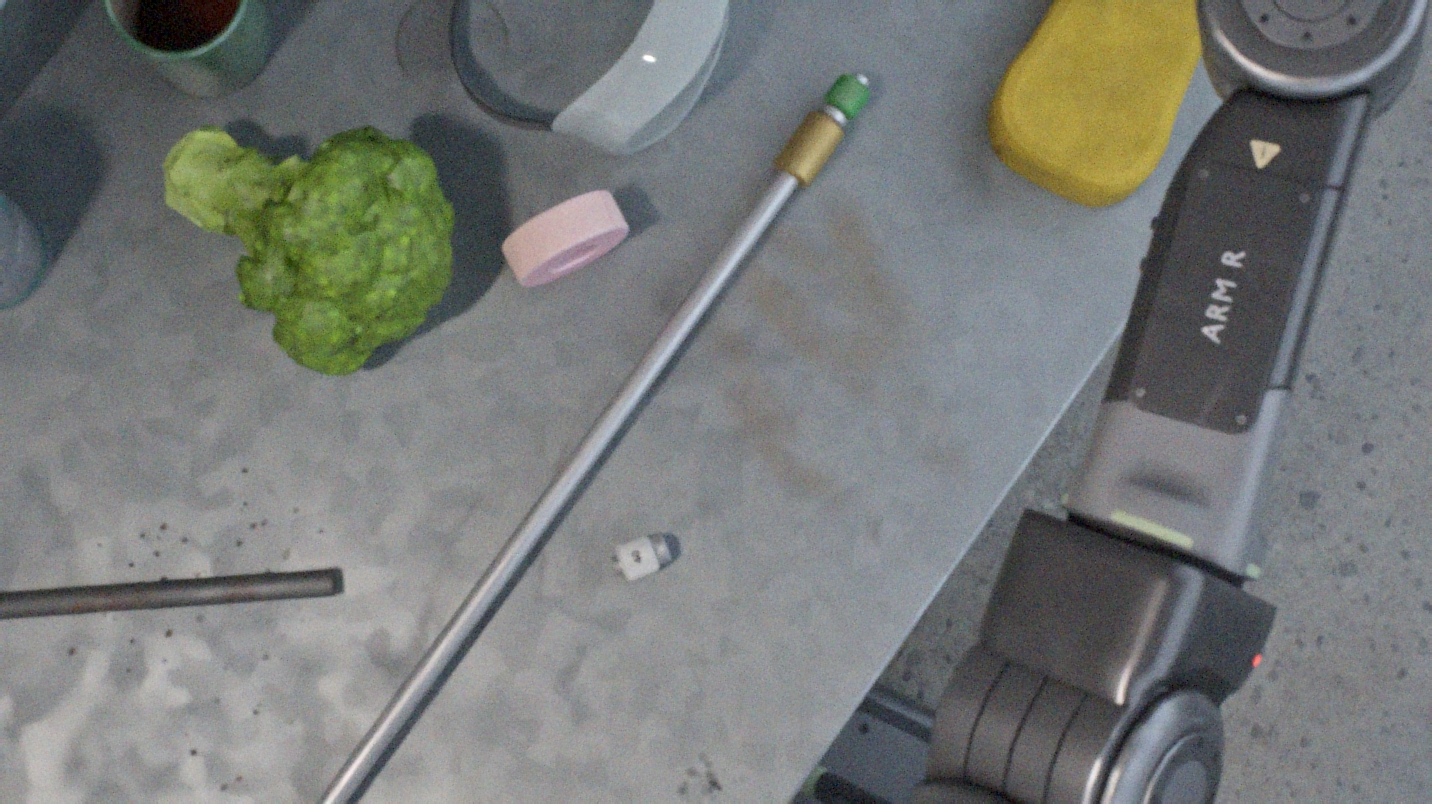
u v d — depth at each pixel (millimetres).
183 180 1325
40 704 1343
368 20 1399
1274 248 957
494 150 1387
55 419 1365
